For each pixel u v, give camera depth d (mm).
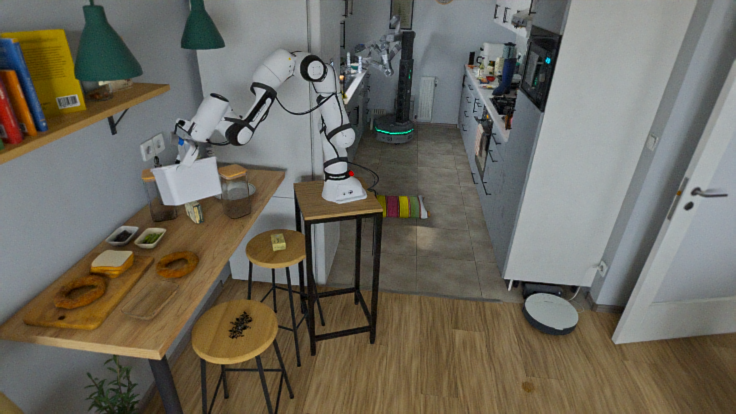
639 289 2264
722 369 2325
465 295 2824
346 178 1995
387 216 3634
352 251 3237
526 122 2536
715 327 2522
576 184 2448
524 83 2671
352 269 3036
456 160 4974
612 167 2374
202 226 1750
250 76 2147
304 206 1966
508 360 2343
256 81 1591
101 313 1258
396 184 4330
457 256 3225
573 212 2538
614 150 2325
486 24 5388
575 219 2560
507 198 2844
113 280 1396
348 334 2321
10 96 1025
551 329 2484
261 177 2195
